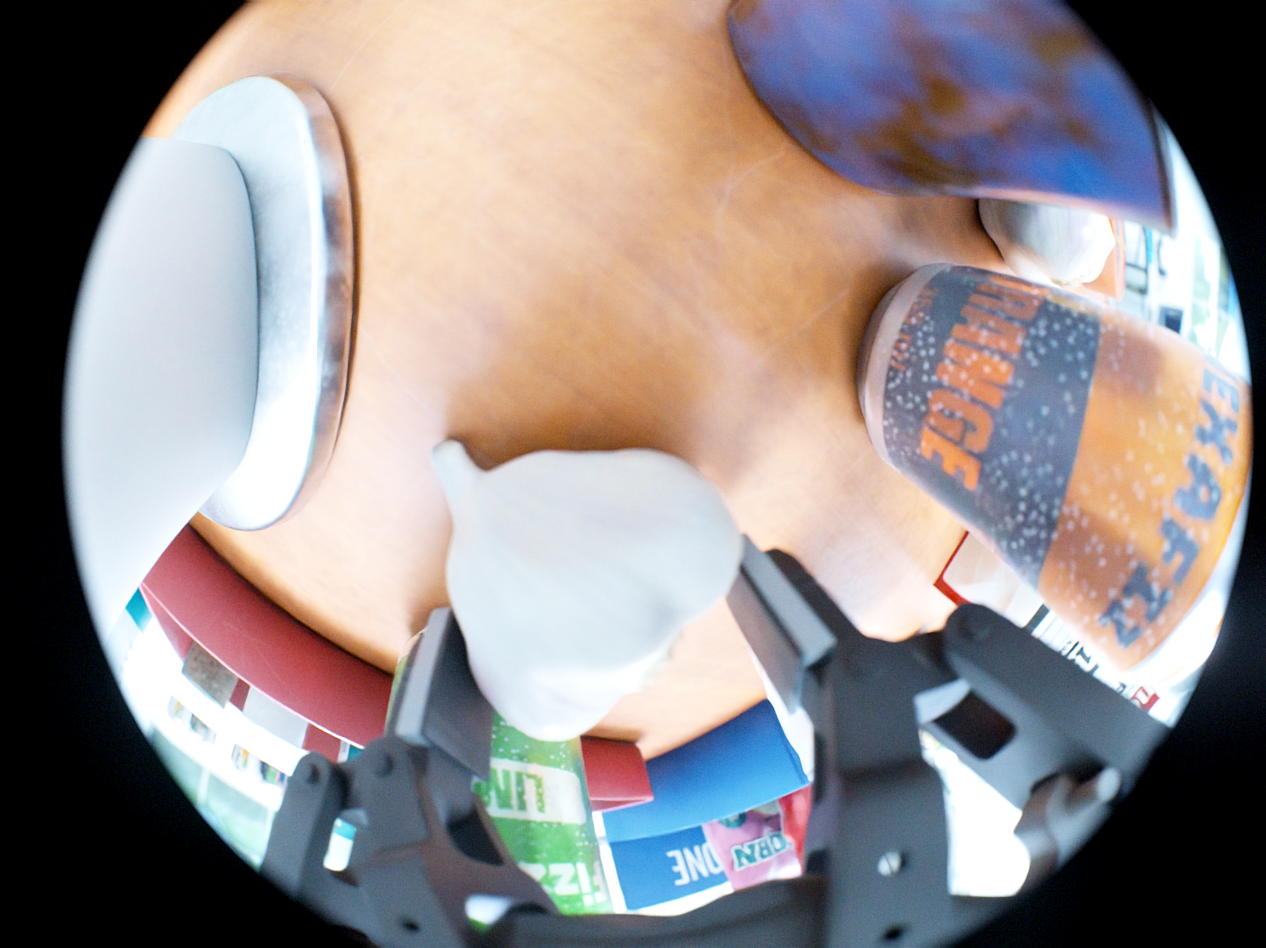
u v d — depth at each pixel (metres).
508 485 0.061
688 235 0.072
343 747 0.087
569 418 0.084
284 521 0.068
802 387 0.095
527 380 0.079
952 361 0.057
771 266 0.079
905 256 0.084
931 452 0.066
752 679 0.167
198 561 0.054
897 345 0.072
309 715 0.062
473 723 0.051
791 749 0.151
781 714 0.098
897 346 0.072
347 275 0.054
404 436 0.076
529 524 0.052
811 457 0.106
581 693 0.053
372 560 0.088
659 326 0.080
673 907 1.172
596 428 0.087
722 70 0.055
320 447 0.063
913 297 0.070
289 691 0.062
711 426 0.093
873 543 0.135
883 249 0.082
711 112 0.060
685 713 0.172
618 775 0.147
